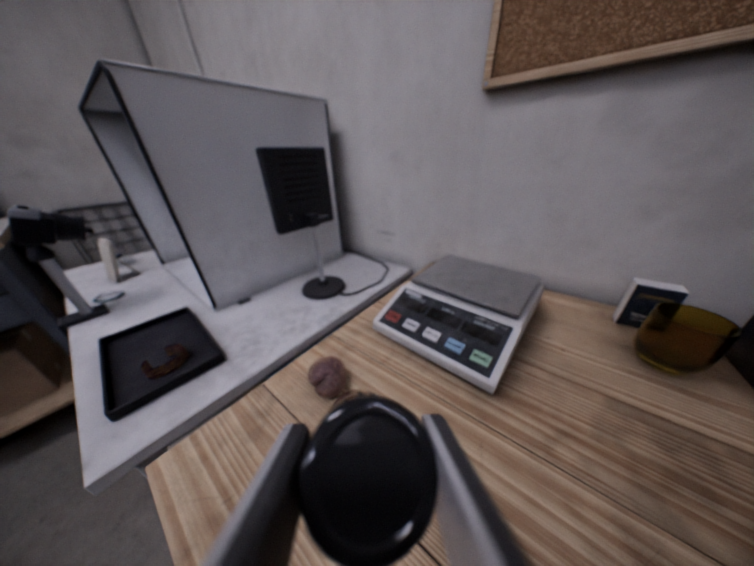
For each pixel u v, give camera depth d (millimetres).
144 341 504
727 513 211
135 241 1567
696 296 419
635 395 314
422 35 515
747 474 235
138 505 862
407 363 377
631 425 281
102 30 1249
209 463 263
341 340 434
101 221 1400
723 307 405
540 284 460
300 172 542
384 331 424
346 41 624
